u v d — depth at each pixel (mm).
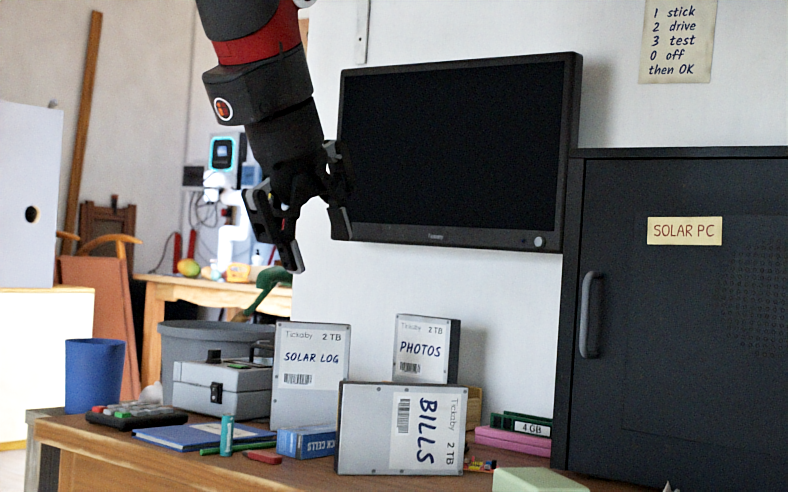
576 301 1232
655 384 1163
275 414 1408
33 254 4617
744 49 1327
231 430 1230
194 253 7995
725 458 1111
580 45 1474
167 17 7911
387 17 1698
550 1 1508
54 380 4739
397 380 1542
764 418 1086
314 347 1415
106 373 1993
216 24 974
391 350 1664
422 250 1634
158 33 7853
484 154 1476
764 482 1085
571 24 1485
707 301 1130
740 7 1332
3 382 4544
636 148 1191
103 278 5500
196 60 8076
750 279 1102
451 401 1199
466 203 1492
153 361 5776
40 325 4671
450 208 1510
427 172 1538
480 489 1144
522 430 1393
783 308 1078
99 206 7470
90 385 1982
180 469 1211
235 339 1805
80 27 7331
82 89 7338
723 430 1113
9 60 6926
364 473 1176
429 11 1645
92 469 1352
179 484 1244
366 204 1609
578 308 1228
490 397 1543
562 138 1400
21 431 4622
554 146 1406
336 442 1184
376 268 1690
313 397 1416
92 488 1350
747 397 1098
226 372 1462
